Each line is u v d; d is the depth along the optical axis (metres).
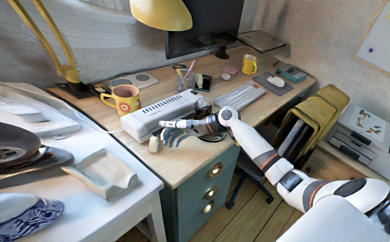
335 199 0.187
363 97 1.461
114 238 0.620
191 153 0.779
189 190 0.827
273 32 1.571
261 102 1.145
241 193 1.587
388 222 0.247
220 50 1.366
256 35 1.415
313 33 1.426
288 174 0.607
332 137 1.259
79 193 0.567
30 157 0.564
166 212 0.917
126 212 0.575
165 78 1.056
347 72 1.436
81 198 0.560
